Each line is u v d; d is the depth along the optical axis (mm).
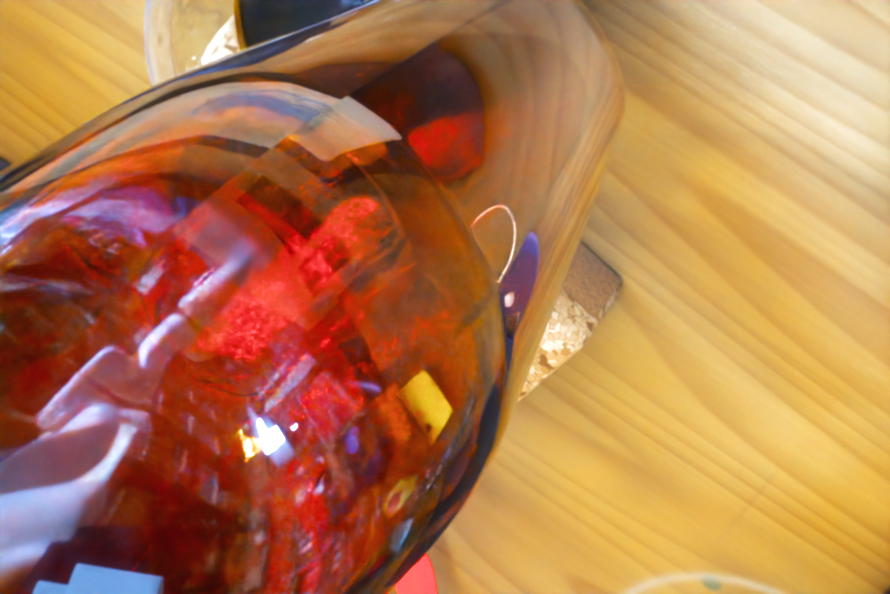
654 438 416
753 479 409
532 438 436
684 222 376
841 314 370
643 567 444
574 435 428
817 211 358
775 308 377
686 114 360
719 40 346
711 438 408
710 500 419
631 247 386
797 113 347
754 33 342
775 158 356
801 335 378
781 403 392
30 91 448
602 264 390
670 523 430
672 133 364
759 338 384
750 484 410
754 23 340
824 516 405
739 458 407
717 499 418
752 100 350
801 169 354
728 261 376
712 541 427
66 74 439
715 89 353
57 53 436
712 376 397
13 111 456
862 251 359
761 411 396
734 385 395
